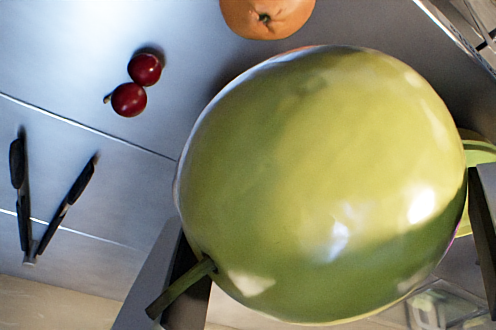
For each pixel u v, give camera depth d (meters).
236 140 0.070
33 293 0.551
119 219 0.454
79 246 0.491
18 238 0.455
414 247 0.080
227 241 0.076
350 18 0.267
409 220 0.076
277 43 0.281
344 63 0.071
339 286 0.079
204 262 0.085
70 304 0.587
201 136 0.075
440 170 0.077
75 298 0.596
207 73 0.298
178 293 0.082
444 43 0.289
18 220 0.389
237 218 0.073
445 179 0.079
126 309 0.091
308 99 0.068
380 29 0.276
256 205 0.071
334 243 0.073
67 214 0.431
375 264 0.078
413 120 0.073
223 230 0.075
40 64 0.263
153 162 0.380
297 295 0.080
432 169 0.076
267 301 0.084
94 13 0.237
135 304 0.091
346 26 0.273
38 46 0.251
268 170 0.069
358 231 0.073
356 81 0.070
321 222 0.072
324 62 0.071
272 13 0.212
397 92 0.072
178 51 0.276
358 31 0.277
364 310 0.090
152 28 0.255
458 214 0.088
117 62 0.274
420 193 0.075
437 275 0.652
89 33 0.249
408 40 0.286
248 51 0.285
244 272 0.079
